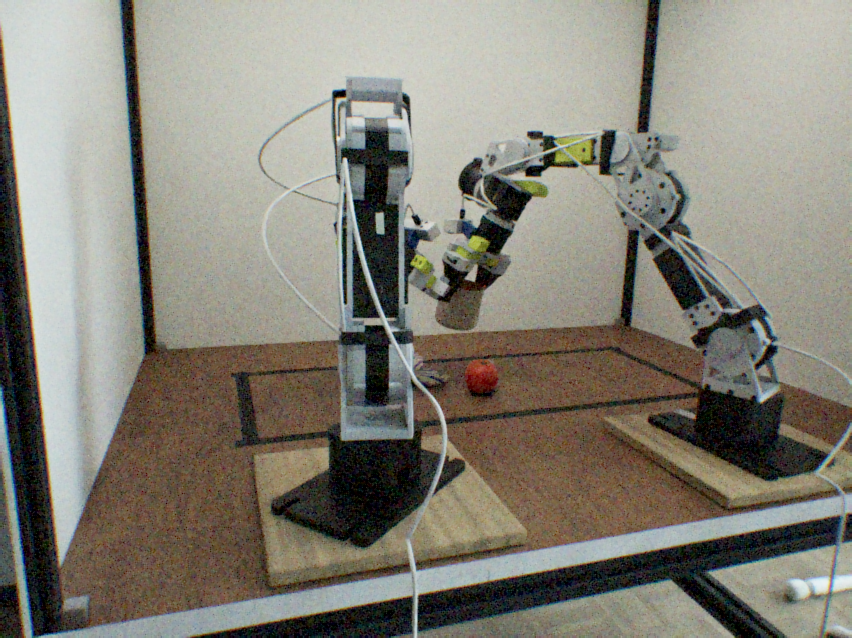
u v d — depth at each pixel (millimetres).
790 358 1199
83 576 582
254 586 575
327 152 1356
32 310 545
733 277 1325
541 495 755
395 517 649
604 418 962
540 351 1394
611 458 861
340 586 581
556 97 1493
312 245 1387
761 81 1235
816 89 1123
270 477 748
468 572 622
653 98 1542
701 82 1388
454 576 617
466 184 1142
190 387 1104
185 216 1295
